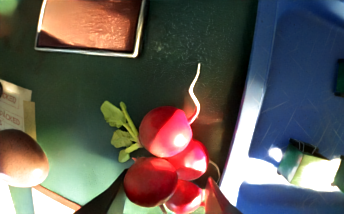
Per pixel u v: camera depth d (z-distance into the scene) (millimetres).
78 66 164
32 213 205
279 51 144
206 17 147
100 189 182
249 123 128
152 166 112
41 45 152
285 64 145
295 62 144
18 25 164
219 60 152
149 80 160
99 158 176
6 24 165
